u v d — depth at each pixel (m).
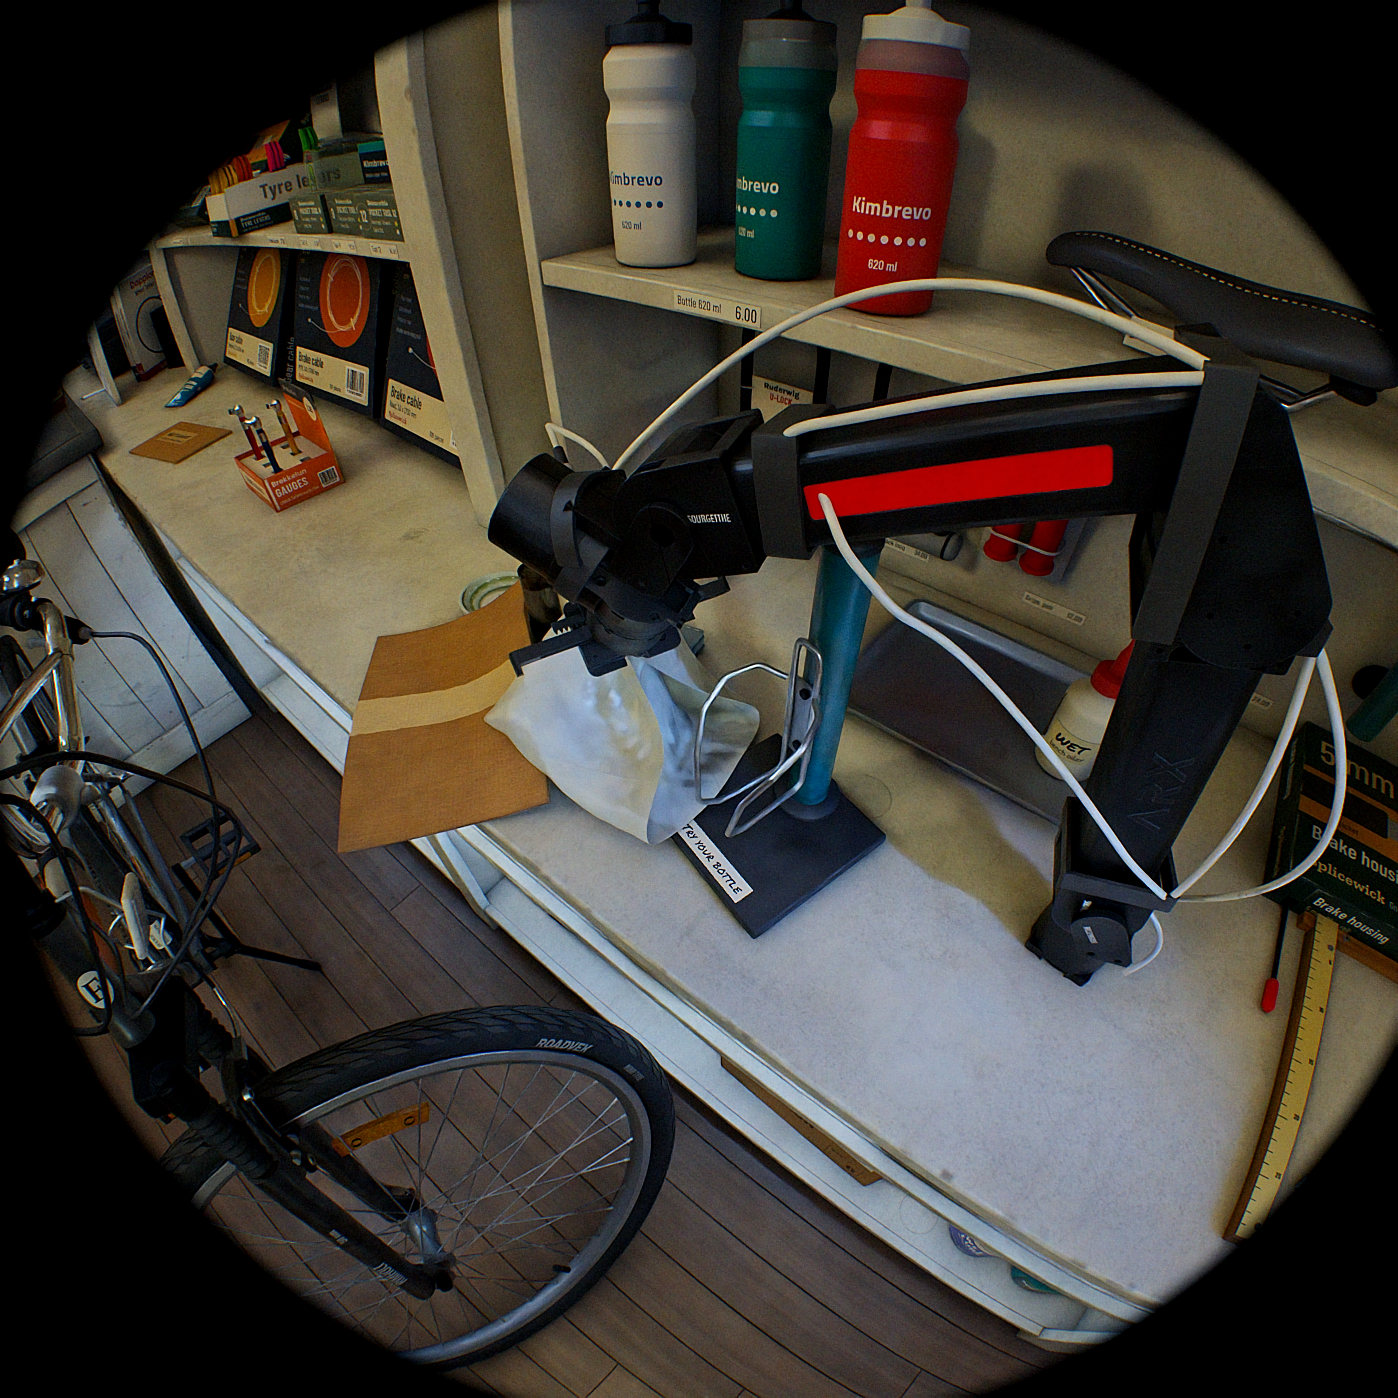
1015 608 0.781
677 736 0.628
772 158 0.437
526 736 0.567
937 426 0.245
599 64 0.493
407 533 0.903
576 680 0.573
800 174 0.445
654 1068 0.829
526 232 0.543
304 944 1.287
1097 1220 0.371
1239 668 0.248
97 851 0.814
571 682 0.572
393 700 0.672
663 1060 1.079
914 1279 0.926
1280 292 0.352
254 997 1.201
